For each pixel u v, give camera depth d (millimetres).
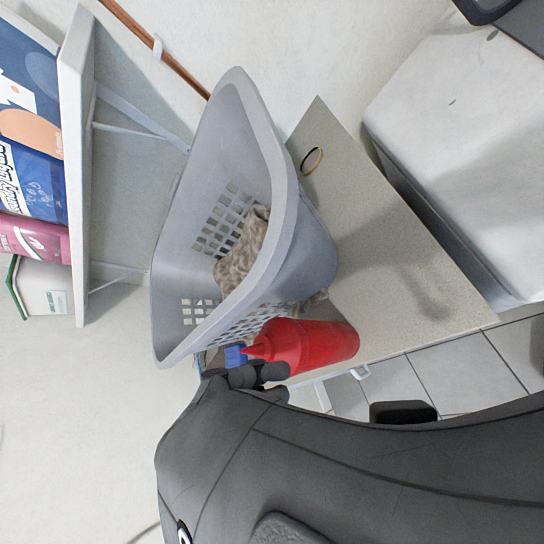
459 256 403
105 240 603
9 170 288
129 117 384
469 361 853
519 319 759
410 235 289
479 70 285
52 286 480
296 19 338
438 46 323
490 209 269
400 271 296
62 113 221
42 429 490
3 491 419
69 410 535
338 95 449
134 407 632
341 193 378
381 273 316
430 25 392
